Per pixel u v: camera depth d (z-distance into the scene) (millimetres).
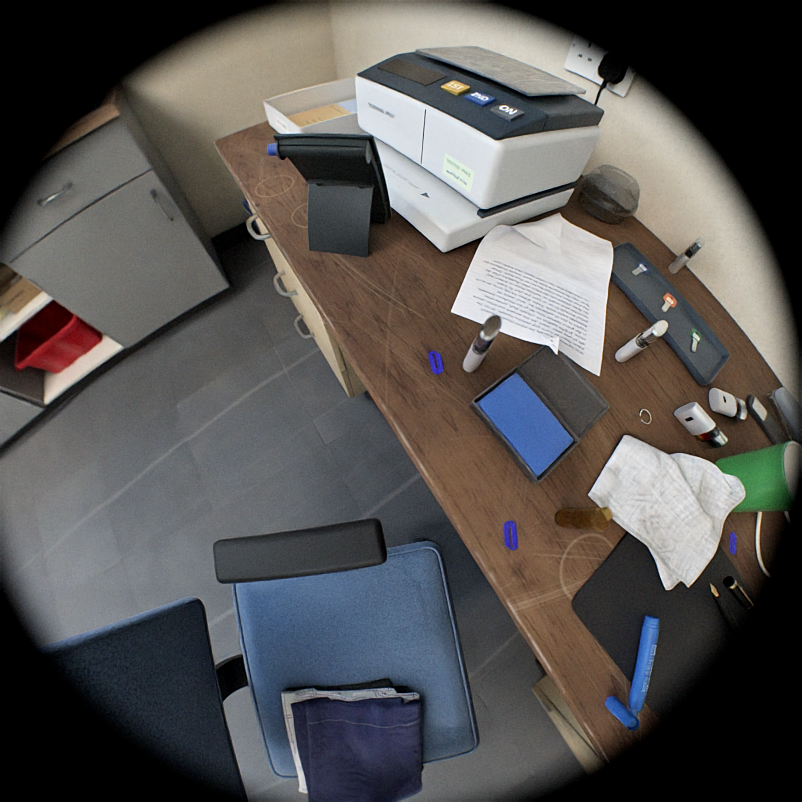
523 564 255
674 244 396
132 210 692
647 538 245
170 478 1009
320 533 335
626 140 361
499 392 299
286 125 468
